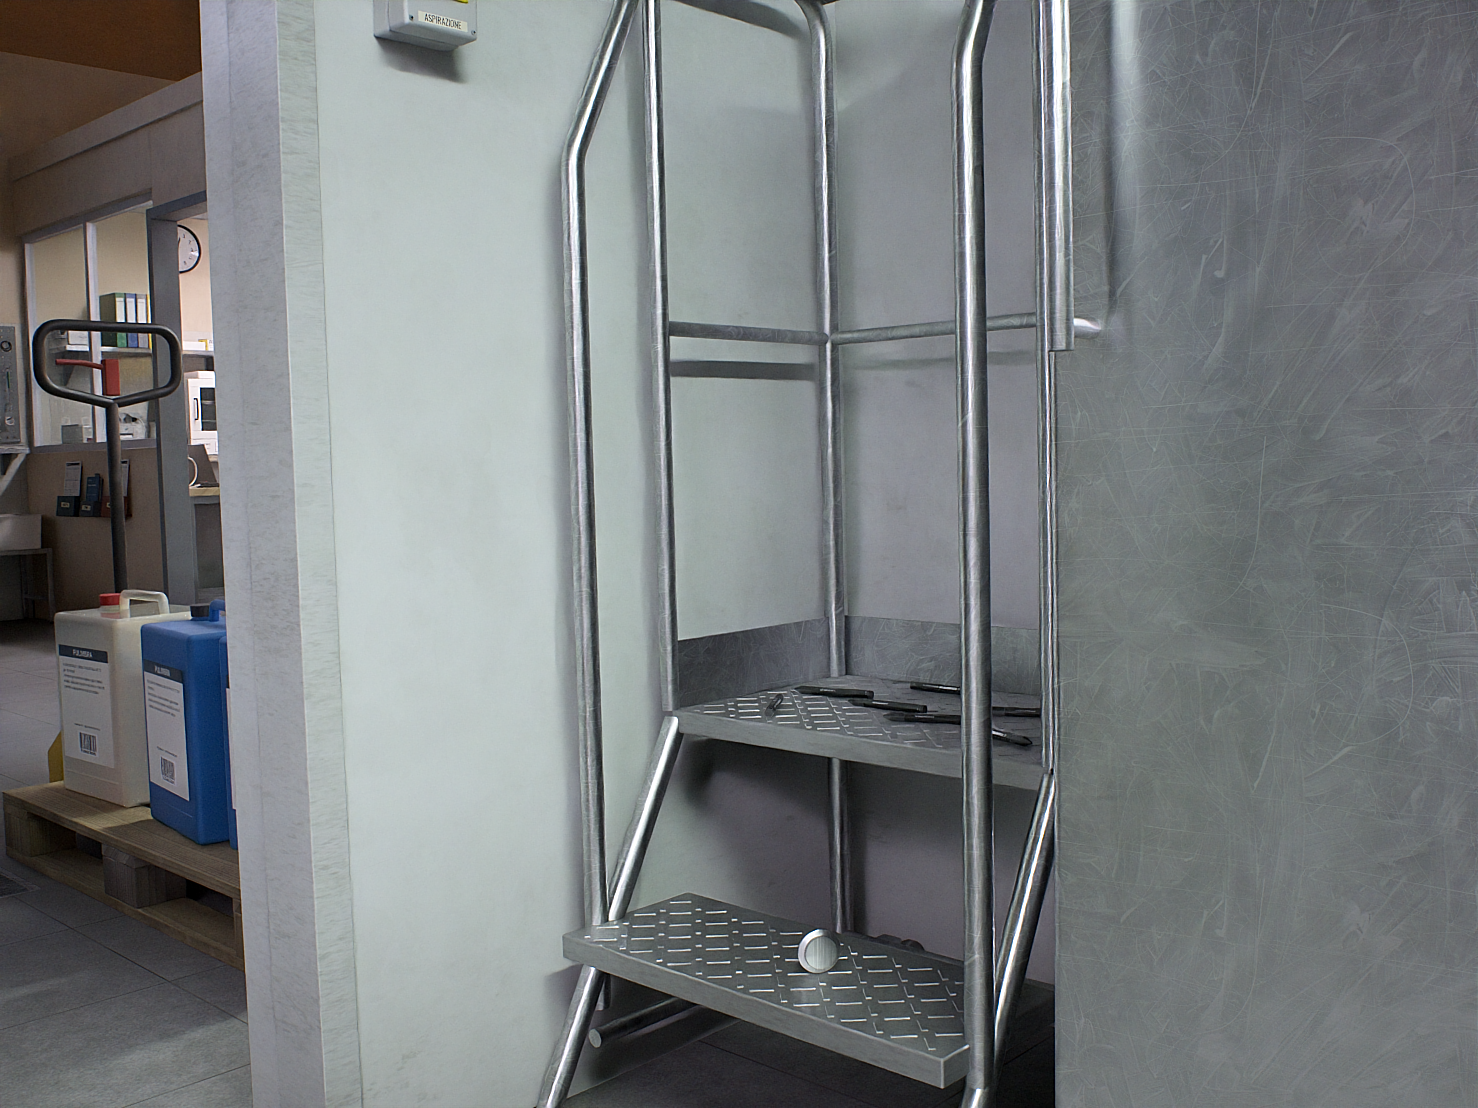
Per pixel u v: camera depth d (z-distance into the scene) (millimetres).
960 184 1318
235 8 1545
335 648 1562
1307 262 1043
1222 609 1107
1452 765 995
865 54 2134
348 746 1582
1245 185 1071
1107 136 1147
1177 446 1124
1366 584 1029
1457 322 974
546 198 1767
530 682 1769
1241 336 1081
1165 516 1135
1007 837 2051
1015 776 1501
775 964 1605
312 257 1528
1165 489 1133
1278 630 1077
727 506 2022
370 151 1581
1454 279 973
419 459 1640
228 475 1646
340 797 1571
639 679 1906
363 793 1597
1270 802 1089
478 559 1706
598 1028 1780
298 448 1522
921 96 2069
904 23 2081
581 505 1726
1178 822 1144
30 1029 2085
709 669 1909
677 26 1924
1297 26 1035
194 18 8703
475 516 1701
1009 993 1399
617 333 1860
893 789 2190
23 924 2577
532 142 1748
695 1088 1851
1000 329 1872
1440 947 1008
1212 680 1116
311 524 1536
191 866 2432
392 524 1616
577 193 1703
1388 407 1010
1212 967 1131
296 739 1553
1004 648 1918
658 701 1933
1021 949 1411
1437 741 1001
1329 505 1044
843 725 1716
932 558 2111
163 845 2572
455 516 1680
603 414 1846
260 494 1573
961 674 1358
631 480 1885
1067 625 1203
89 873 2825
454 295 1670
